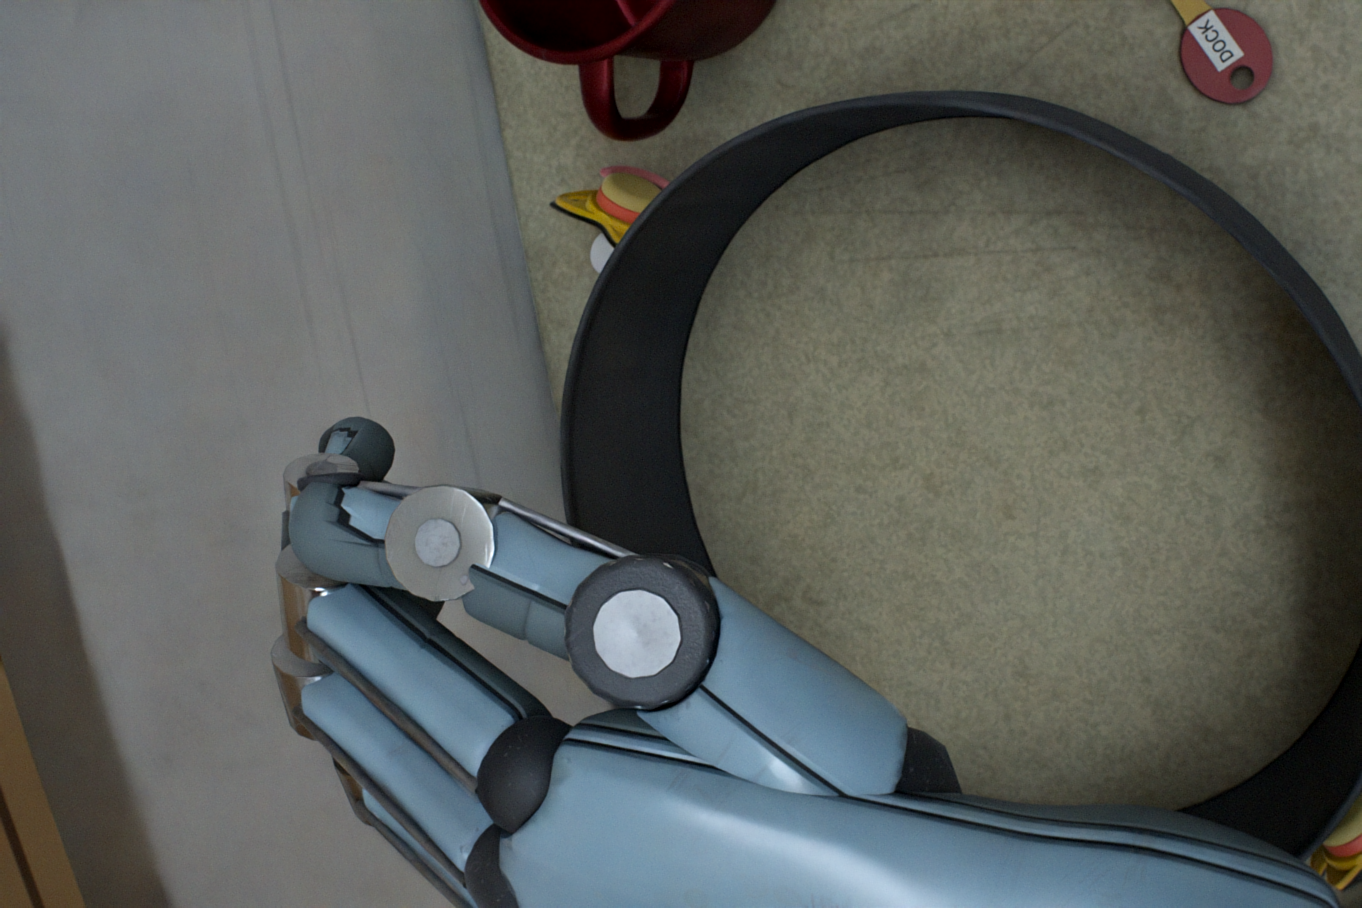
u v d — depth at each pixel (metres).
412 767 0.188
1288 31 0.307
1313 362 0.326
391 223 0.411
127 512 0.309
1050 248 0.360
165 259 0.325
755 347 0.423
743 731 0.155
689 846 0.150
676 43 0.361
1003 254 0.368
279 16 0.368
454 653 0.176
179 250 0.330
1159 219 0.340
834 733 0.156
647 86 0.419
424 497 0.173
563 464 0.379
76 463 0.296
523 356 0.473
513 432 0.463
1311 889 0.142
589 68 0.352
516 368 0.468
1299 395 0.330
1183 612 0.364
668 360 0.430
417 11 0.429
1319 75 0.306
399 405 0.408
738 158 0.352
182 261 0.331
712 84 0.406
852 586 0.425
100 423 0.303
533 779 0.158
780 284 0.411
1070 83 0.344
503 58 0.448
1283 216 0.321
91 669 0.294
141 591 0.310
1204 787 0.373
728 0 0.354
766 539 0.440
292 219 0.370
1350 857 0.320
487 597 0.170
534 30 0.356
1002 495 0.388
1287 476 0.337
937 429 0.394
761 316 0.418
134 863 0.298
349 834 0.369
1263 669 0.354
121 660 0.302
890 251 0.388
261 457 0.352
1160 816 0.151
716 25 0.363
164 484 0.320
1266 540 0.345
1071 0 0.337
